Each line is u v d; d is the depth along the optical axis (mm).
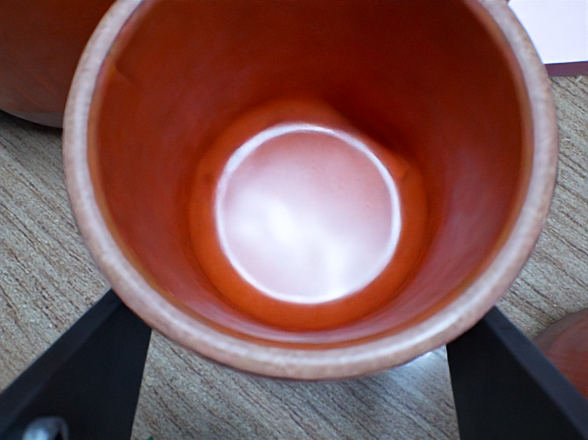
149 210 108
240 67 129
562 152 166
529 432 64
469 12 88
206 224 154
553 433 58
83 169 80
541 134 80
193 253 143
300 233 155
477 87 98
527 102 82
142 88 100
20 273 160
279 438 149
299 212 156
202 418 150
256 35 118
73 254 161
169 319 75
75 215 79
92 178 81
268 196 157
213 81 126
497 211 87
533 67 82
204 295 110
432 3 95
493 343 76
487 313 82
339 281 151
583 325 124
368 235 154
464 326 75
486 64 92
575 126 168
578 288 156
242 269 153
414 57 113
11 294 159
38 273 160
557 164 80
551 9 166
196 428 150
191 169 147
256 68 133
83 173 80
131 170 100
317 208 156
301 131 162
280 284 152
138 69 95
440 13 95
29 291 159
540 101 81
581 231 160
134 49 91
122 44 87
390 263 152
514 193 81
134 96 98
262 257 153
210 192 157
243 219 156
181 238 133
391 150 157
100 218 79
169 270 98
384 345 74
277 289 151
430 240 136
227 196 158
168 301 76
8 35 107
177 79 112
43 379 60
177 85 113
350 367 73
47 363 64
